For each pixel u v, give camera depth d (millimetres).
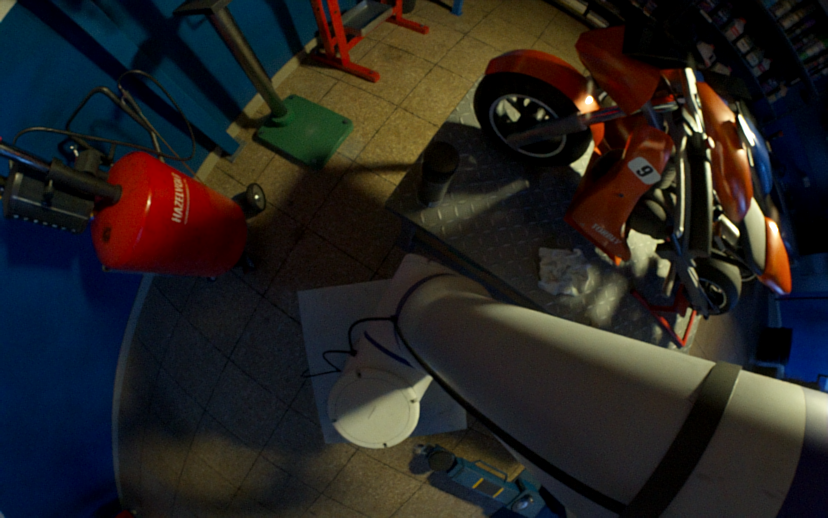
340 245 1229
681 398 67
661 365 91
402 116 1277
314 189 1249
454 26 1334
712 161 185
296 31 1099
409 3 1244
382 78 1297
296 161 1261
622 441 78
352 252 1226
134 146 506
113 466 1017
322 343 702
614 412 91
